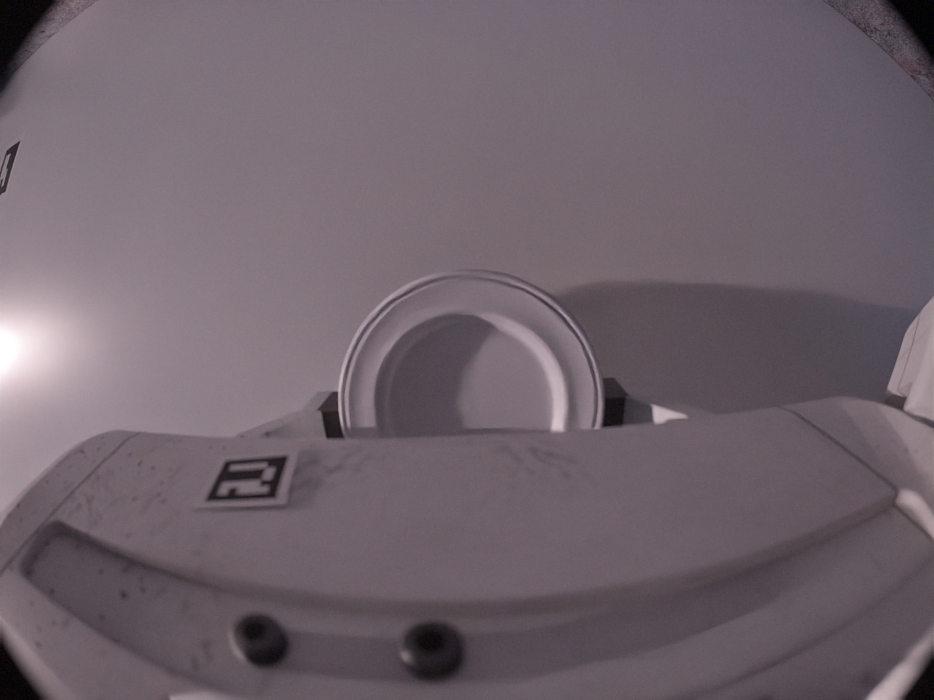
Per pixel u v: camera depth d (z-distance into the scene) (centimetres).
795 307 17.2
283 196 17.8
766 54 15.6
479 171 17.4
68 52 16.7
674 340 17.7
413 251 17.8
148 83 17.2
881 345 17.1
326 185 17.7
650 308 17.6
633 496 5.1
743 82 16.1
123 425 19.4
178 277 18.3
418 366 9.7
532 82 16.8
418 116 17.2
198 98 17.3
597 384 9.3
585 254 17.5
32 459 20.6
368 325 9.4
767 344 17.5
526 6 16.3
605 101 16.7
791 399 17.7
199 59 17.0
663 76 16.4
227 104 17.3
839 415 6.0
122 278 18.5
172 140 17.6
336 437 10.8
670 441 6.2
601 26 16.2
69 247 18.5
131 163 17.8
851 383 17.4
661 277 17.5
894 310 16.8
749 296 17.3
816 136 16.1
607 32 16.3
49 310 19.0
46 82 17.0
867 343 17.1
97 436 6.8
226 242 18.1
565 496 5.2
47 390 19.7
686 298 17.5
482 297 9.3
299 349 18.4
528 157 17.2
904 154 15.3
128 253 18.3
